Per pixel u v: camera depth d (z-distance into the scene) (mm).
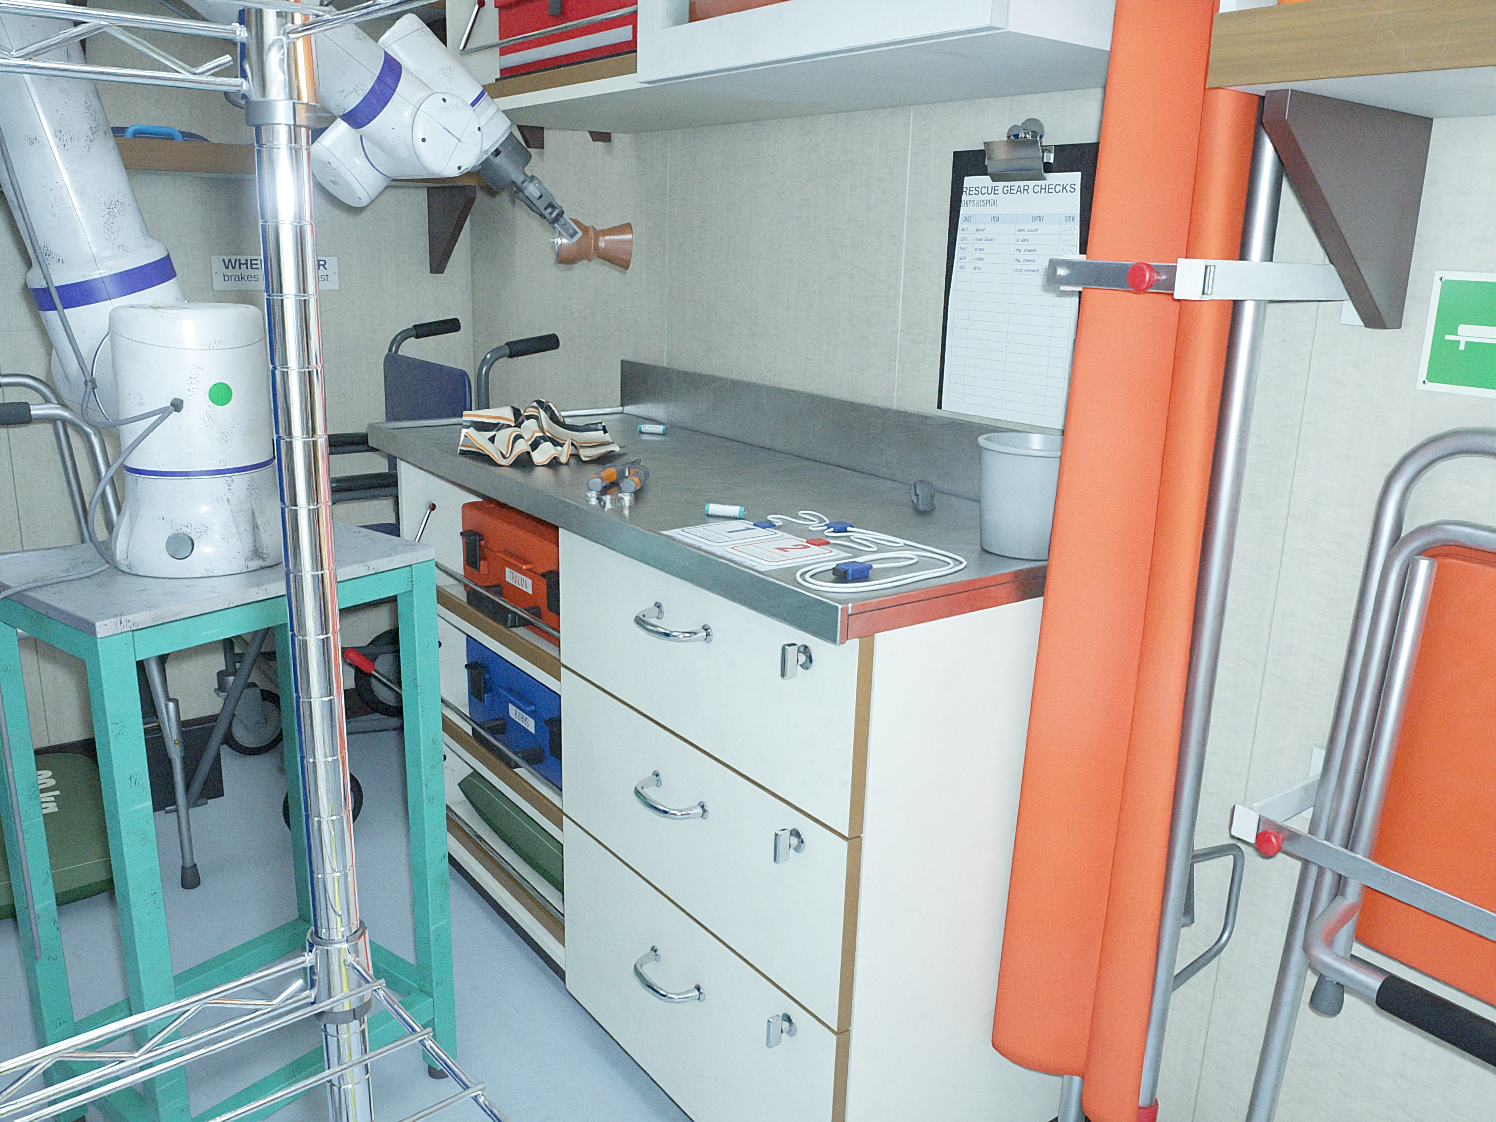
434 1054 435
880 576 1191
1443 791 1070
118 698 1163
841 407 1748
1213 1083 1406
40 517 2349
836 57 1193
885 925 1189
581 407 2426
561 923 1784
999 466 1259
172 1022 458
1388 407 1141
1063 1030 1284
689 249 2046
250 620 1267
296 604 452
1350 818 1140
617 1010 1577
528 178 1677
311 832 477
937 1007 1273
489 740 1876
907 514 1471
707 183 1979
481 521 1946
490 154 1653
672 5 1392
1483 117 1038
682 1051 1448
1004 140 1424
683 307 2084
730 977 1335
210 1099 1572
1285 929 1303
